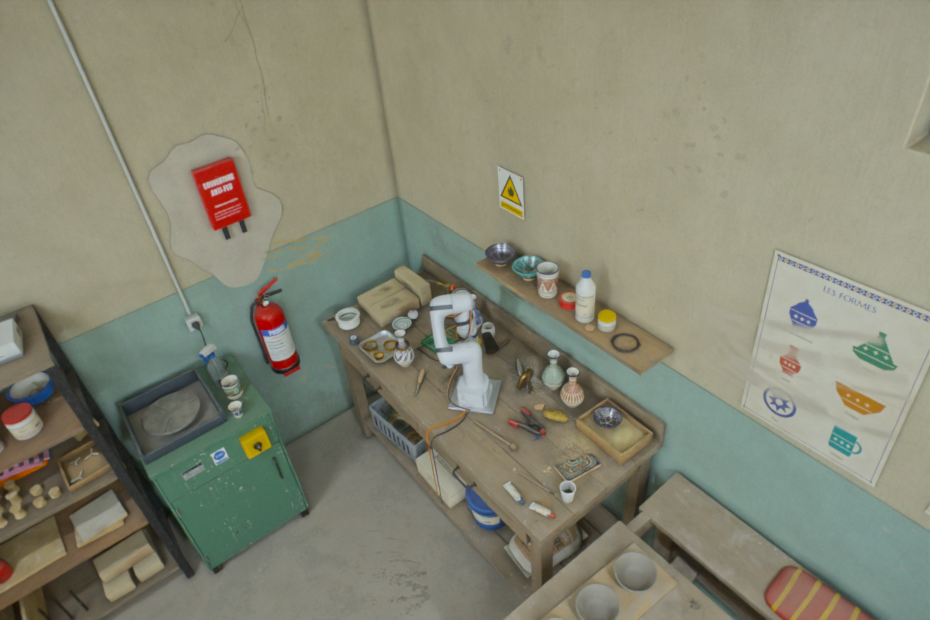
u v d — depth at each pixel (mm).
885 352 1554
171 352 2969
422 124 2861
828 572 2041
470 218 2887
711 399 2130
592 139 2050
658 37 1684
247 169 2798
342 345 3082
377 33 2825
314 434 3734
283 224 3041
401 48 2722
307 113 2861
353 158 3117
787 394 1858
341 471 3506
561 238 2412
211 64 2512
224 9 2449
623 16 1743
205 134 2617
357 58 2889
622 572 2090
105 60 2280
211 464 2747
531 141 2301
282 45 2652
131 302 2746
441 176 2929
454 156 2764
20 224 2347
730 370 2001
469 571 2986
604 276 2307
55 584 2972
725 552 2177
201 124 2593
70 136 2320
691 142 1748
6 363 2210
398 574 3003
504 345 2945
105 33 2243
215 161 2688
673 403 2300
